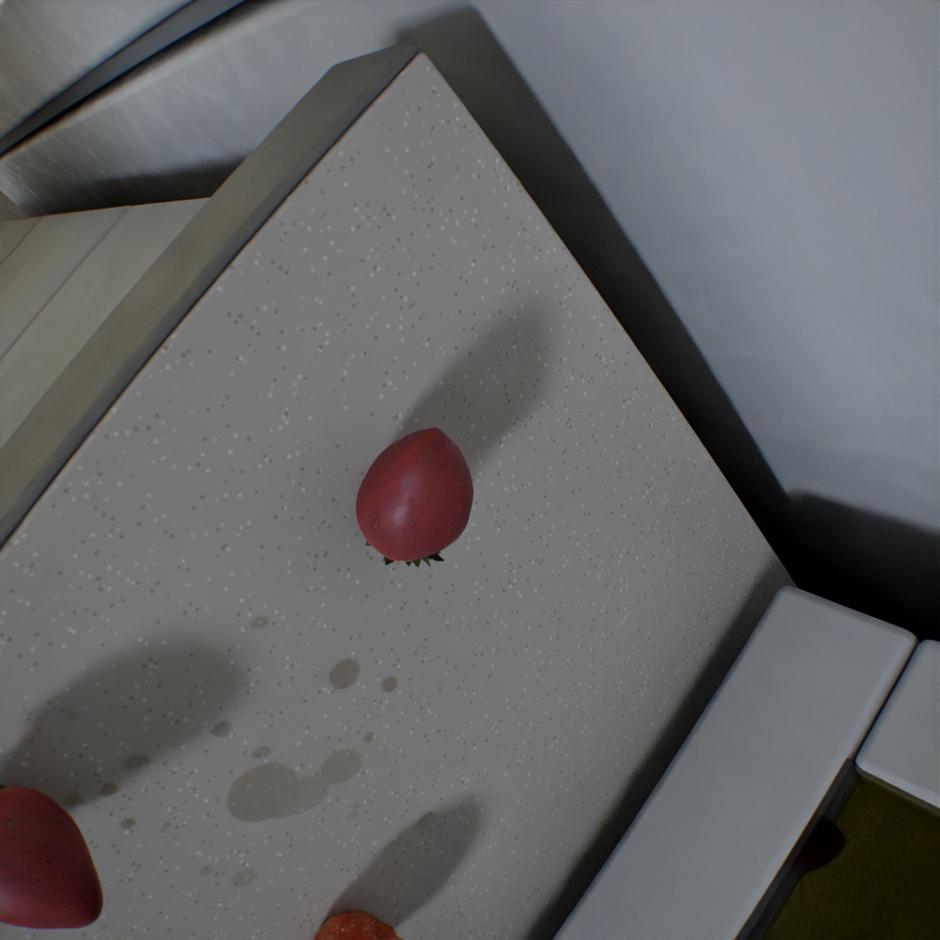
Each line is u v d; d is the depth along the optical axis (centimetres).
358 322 16.4
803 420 24.4
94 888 13.3
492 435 19.1
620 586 23.1
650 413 22.1
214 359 14.8
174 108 33.1
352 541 17.5
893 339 18.7
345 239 15.7
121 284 27.6
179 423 14.7
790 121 15.1
